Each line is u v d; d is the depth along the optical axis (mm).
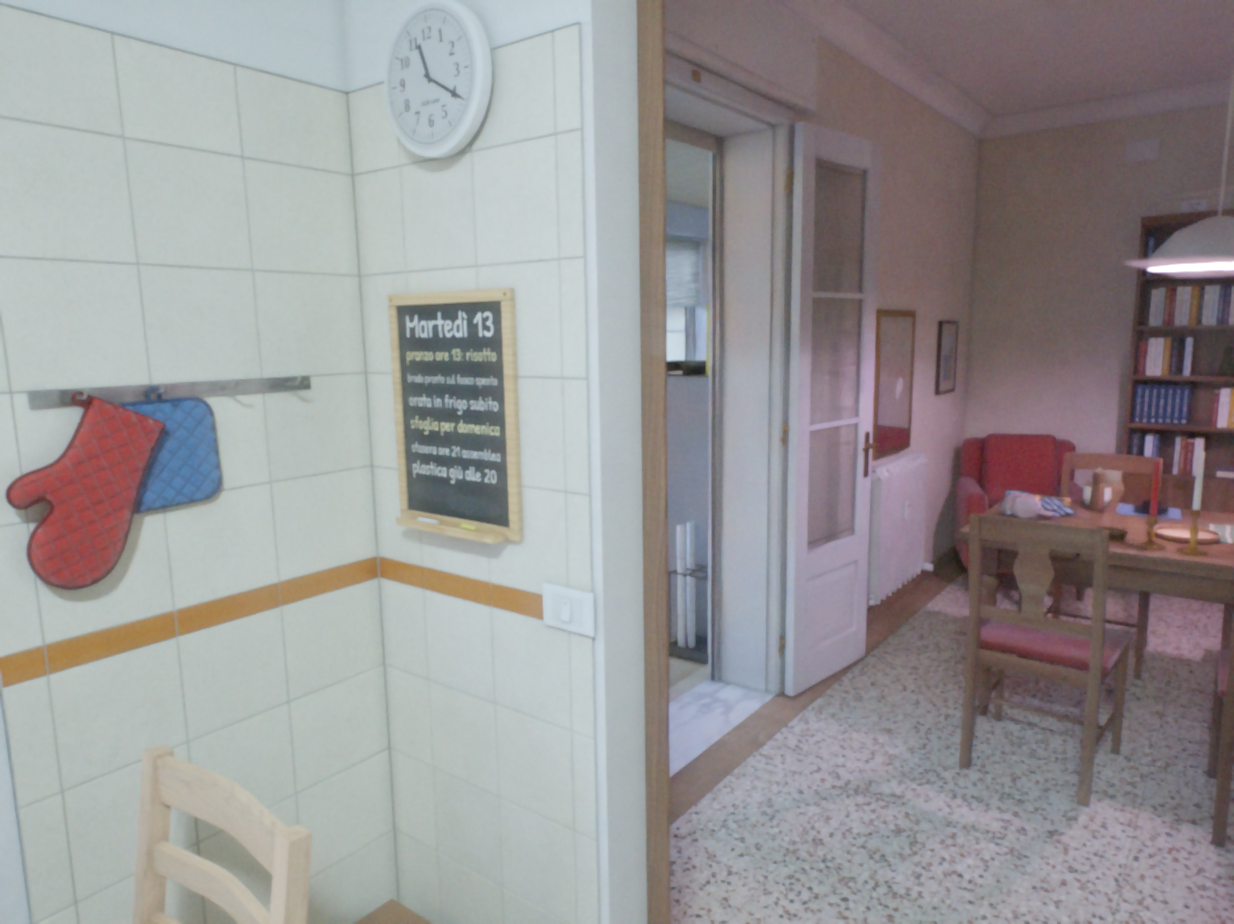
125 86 1351
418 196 1586
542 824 1615
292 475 1642
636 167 1425
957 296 5178
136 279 1386
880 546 4143
